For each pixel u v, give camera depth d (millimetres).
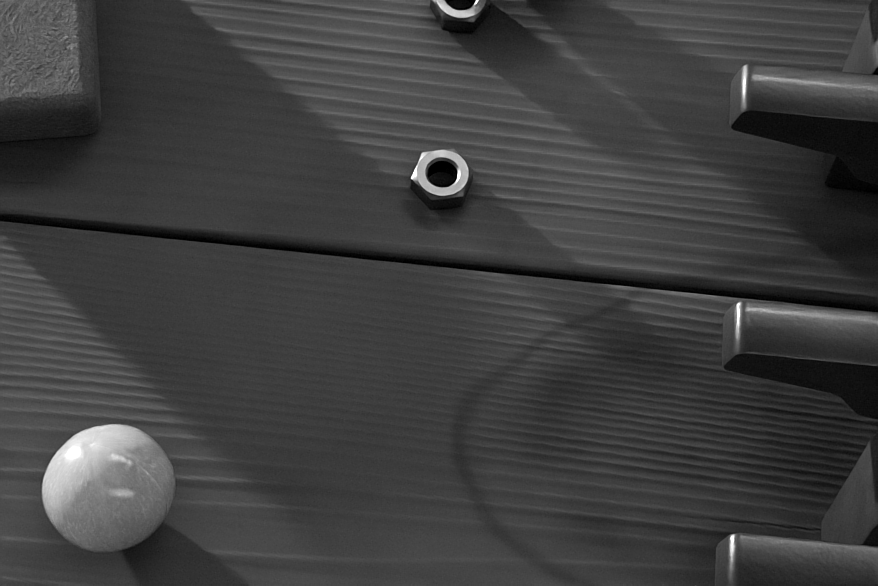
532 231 480
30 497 444
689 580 443
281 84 495
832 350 400
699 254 479
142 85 493
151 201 478
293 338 464
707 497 451
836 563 380
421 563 441
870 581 378
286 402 457
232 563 439
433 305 470
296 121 490
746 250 480
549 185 485
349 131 489
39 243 472
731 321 405
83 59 477
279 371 460
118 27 500
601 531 447
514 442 455
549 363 464
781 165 491
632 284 477
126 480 420
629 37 505
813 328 402
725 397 463
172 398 456
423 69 498
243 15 503
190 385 458
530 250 477
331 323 466
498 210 482
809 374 404
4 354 459
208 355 461
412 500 448
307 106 492
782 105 425
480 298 471
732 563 380
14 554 438
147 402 455
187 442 452
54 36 479
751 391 464
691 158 491
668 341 468
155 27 500
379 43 501
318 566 440
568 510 449
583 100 496
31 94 471
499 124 492
